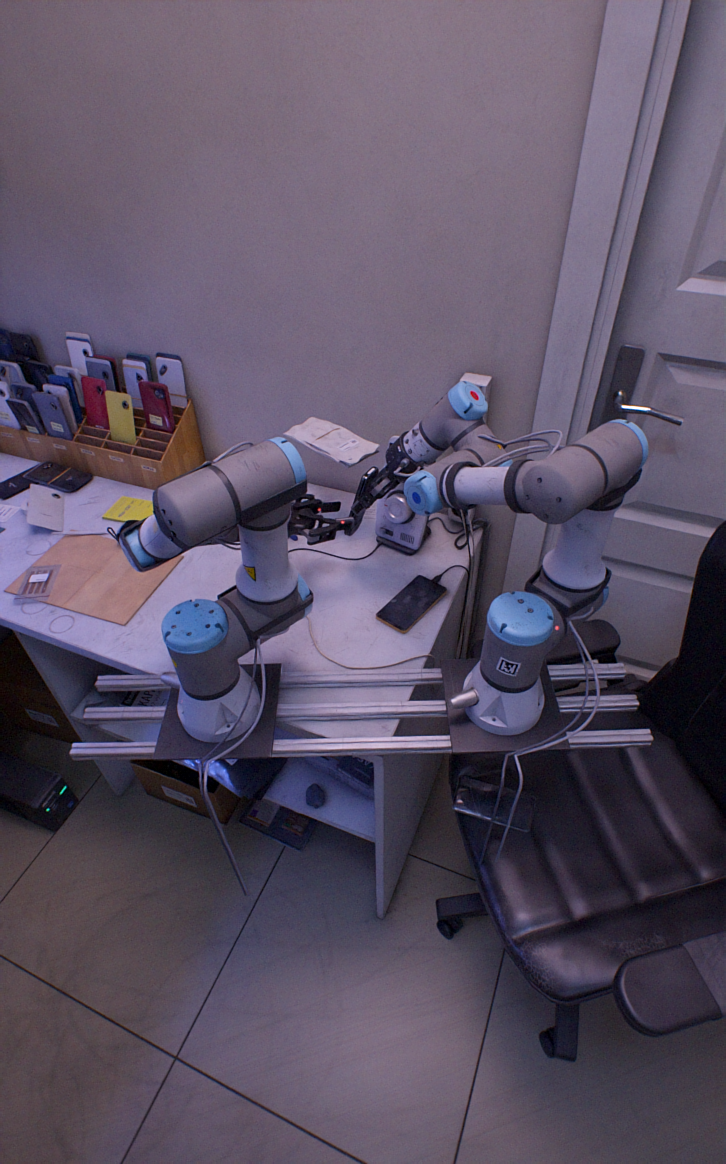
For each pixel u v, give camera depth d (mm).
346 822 1220
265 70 943
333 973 1371
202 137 1047
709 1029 1280
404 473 999
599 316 987
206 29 935
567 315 996
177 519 654
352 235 1060
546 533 1305
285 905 1480
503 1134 1163
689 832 1095
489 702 905
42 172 1209
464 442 908
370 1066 1245
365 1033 1287
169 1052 1266
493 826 1108
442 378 1171
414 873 1533
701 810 1123
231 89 979
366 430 1318
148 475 1437
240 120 1005
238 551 1293
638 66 765
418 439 958
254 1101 1207
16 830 1624
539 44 799
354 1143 1157
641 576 1359
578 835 1095
